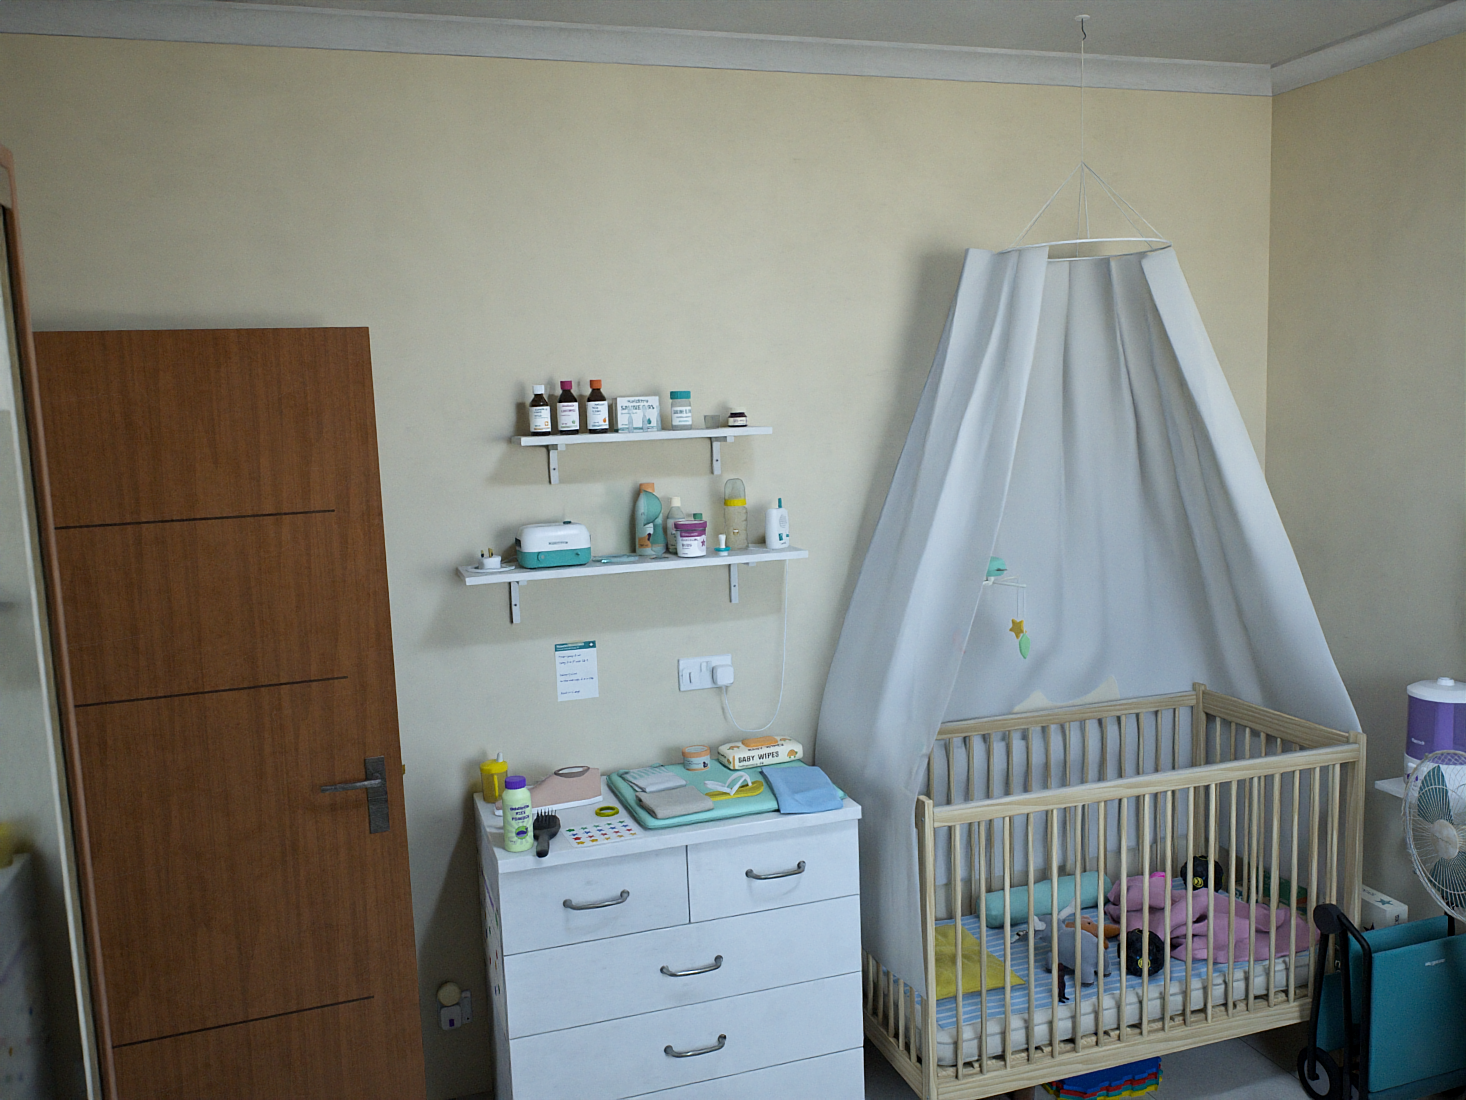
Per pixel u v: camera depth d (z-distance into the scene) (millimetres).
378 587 2699
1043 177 3363
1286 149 3531
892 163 3219
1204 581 3423
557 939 2662
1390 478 3270
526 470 3006
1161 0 2854
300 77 2748
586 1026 2706
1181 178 3503
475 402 2949
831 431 3249
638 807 2825
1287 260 3560
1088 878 3476
